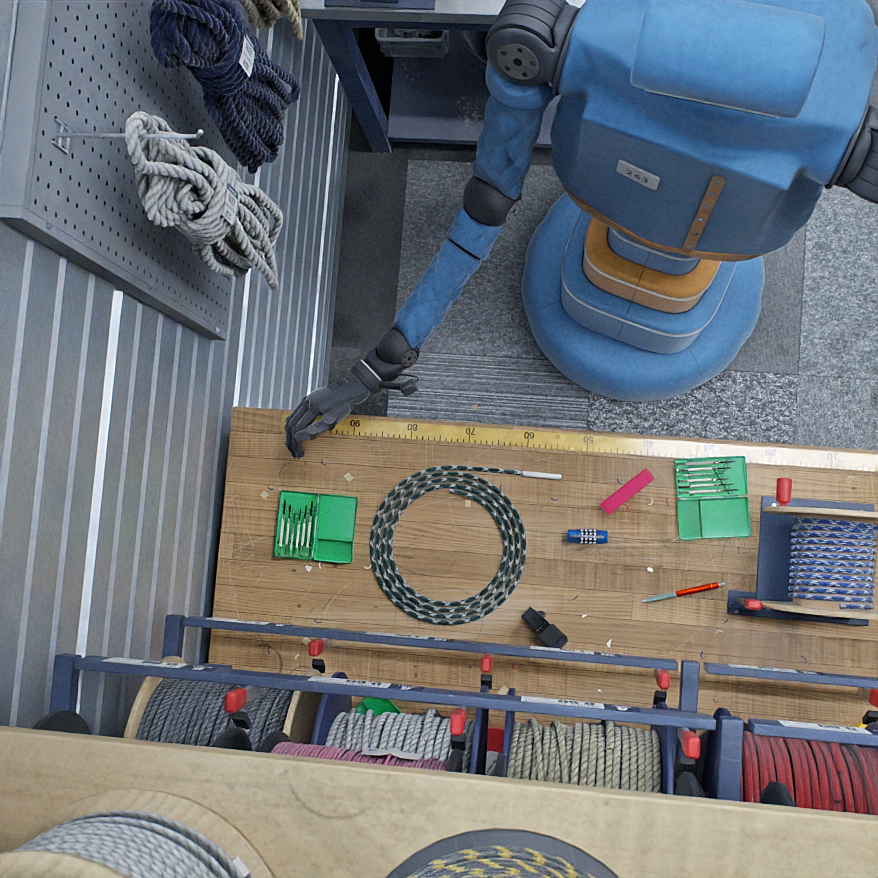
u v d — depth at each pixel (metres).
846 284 2.805
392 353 1.904
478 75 2.837
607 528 1.924
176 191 1.340
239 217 1.552
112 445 1.537
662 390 2.693
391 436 1.976
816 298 2.809
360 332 2.922
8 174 1.183
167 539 1.785
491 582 1.930
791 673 1.598
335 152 2.816
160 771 0.974
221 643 1.976
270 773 0.964
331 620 1.959
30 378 1.287
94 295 1.444
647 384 2.671
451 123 2.833
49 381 1.341
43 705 1.391
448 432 1.966
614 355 2.667
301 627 1.690
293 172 2.413
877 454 1.889
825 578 1.705
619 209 1.801
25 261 1.264
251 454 2.000
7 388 1.235
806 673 1.598
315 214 2.660
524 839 0.930
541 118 1.670
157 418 1.702
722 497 1.898
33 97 1.188
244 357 2.142
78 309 1.400
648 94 1.478
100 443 1.515
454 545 1.949
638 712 1.246
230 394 2.069
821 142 1.461
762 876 0.916
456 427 1.965
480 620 1.933
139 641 1.693
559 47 1.508
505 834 0.932
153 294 1.566
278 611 1.970
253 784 0.965
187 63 1.399
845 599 1.694
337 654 1.953
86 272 1.416
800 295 2.814
